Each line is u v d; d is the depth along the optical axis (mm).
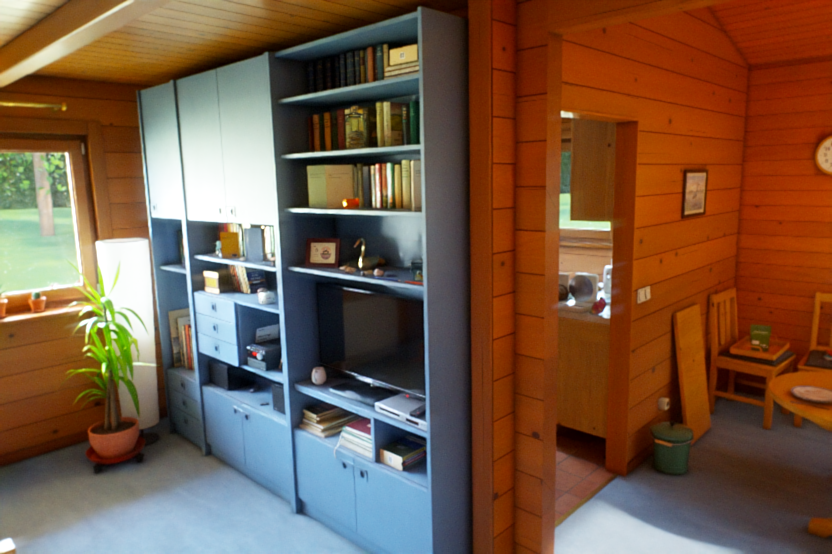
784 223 4360
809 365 3943
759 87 4356
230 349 3415
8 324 3569
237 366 3642
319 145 2921
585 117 2864
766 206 4427
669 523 2968
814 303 4223
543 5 2191
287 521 3061
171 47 3019
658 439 3446
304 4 2335
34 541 2938
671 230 3608
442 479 2420
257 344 3363
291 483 3115
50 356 3882
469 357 2473
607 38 2807
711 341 4227
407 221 2758
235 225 3521
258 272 3568
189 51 3120
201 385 3743
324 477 2919
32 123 3671
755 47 4100
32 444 3855
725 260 4427
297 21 2582
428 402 2318
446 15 2175
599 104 2812
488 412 2421
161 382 4435
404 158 2718
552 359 2446
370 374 2841
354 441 2787
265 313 3465
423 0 2318
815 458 3601
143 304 3850
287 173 2889
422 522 2459
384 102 2570
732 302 4435
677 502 3155
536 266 2363
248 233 3259
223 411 3581
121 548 2866
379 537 2675
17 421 3782
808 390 2725
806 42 3927
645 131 3214
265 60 2770
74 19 2201
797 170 4260
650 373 3584
